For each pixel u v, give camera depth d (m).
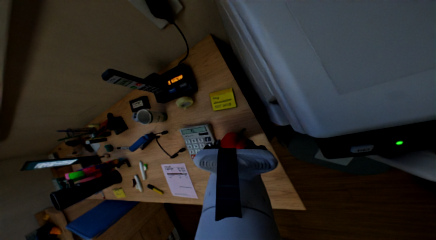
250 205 0.084
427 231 0.688
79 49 0.255
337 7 0.075
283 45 0.090
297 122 0.122
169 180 0.466
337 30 0.077
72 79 0.334
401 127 0.094
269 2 0.089
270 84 0.138
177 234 1.538
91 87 0.393
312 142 0.605
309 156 0.621
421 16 0.063
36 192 1.061
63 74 0.308
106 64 0.316
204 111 0.348
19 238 0.914
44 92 0.353
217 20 0.282
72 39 0.232
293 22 0.086
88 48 0.259
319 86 0.086
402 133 0.096
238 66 0.433
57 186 1.046
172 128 0.413
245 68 0.284
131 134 0.523
